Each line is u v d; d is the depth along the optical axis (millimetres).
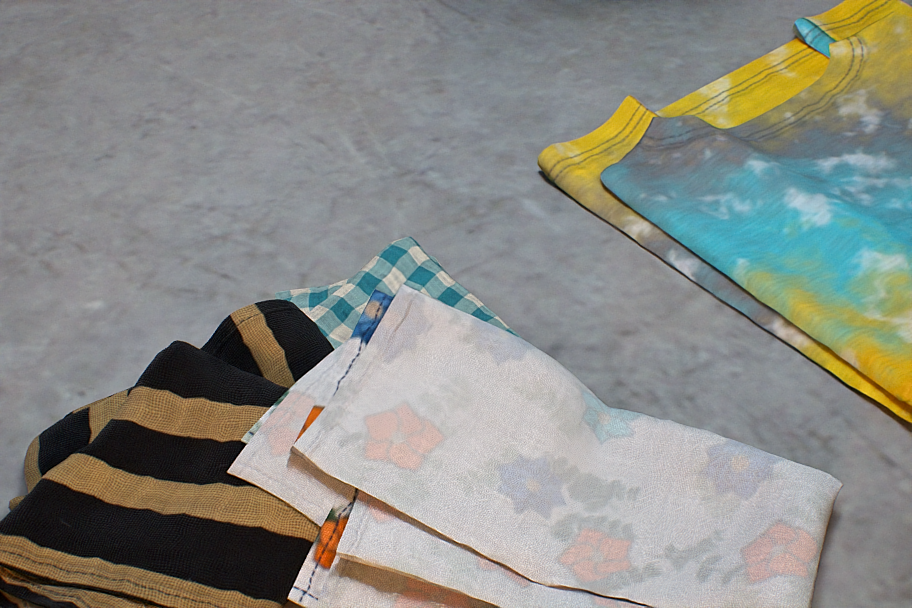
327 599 570
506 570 574
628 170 749
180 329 691
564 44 853
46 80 843
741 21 865
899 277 681
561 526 588
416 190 760
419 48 854
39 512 587
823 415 641
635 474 607
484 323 631
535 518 587
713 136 756
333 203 755
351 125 802
